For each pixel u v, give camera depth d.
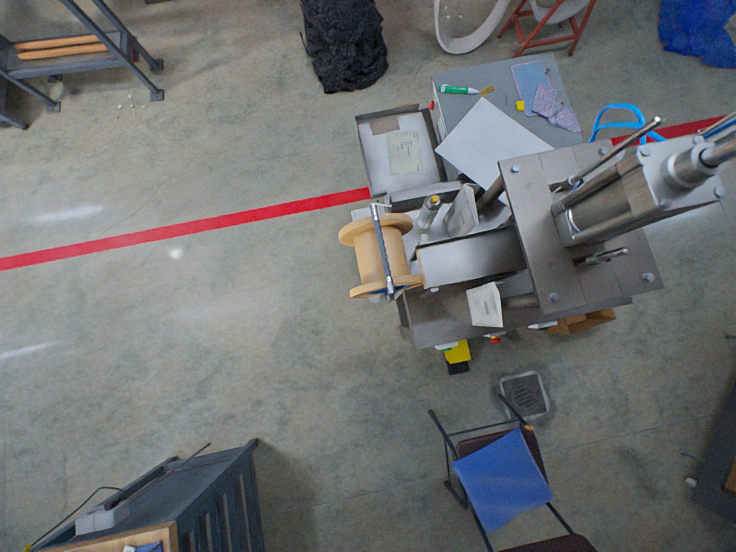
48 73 1.907
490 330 1.110
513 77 1.110
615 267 0.668
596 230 0.569
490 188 0.809
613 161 0.709
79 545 0.996
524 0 1.985
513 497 1.259
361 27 1.810
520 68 1.113
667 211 0.445
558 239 0.679
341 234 0.930
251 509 1.562
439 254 0.895
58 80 2.186
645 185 0.456
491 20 2.017
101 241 1.998
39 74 1.906
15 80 1.920
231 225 2.013
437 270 0.888
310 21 1.840
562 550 1.084
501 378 1.848
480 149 1.063
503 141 1.068
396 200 1.088
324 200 2.039
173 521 1.023
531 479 1.267
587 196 0.593
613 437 1.790
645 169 0.454
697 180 0.427
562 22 2.216
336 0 1.738
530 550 1.108
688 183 0.436
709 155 0.402
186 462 1.650
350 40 1.854
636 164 0.464
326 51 1.941
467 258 0.888
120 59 1.873
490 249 0.889
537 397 1.827
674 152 0.448
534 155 0.713
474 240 0.895
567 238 0.654
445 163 1.184
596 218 0.575
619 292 0.659
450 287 1.137
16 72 1.878
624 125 0.618
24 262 1.977
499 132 1.074
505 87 1.105
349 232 0.906
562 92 1.100
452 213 1.060
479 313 1.021
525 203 0.693
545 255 0.673
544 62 1.121
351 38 1.846
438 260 0.892
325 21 1.754
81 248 1.991
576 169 0.706
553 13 2.003
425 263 0.893
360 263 0.938
